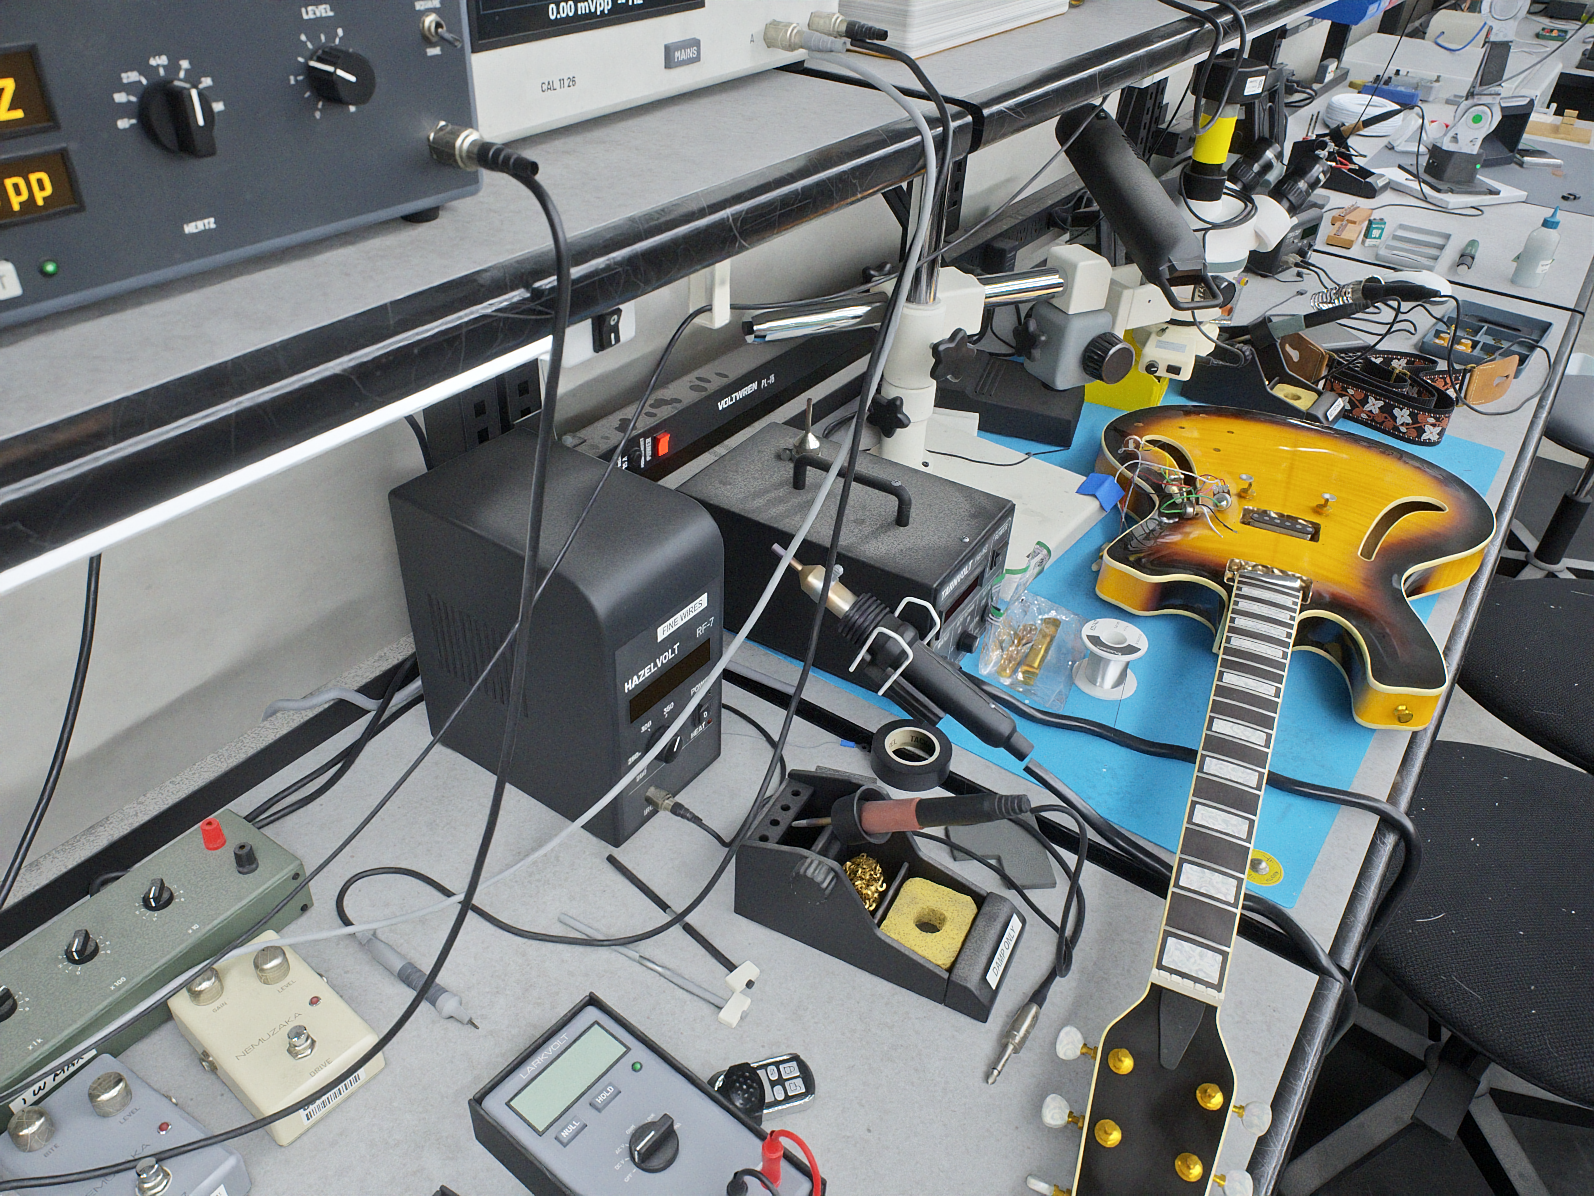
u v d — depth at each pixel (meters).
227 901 0.744
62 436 0.314
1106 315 1.308
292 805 0.862
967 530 0.977
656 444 1.119
